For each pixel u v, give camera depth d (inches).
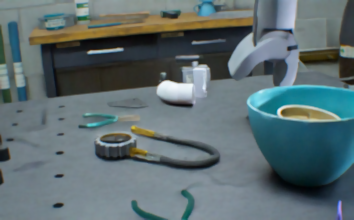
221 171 28.61
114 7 103.16
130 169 29.57
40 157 32.08
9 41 100.26
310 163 23.91
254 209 23.92
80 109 42.69
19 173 29.58
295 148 23.62
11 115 42.07
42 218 23.92
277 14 31.64
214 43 93.95
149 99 44.61
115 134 32.77
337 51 117.80
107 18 103.59
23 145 34.48
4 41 100.00
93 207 24.97
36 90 104.98
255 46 32.82
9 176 29.17
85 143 34.33
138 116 39.26
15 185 27.86
